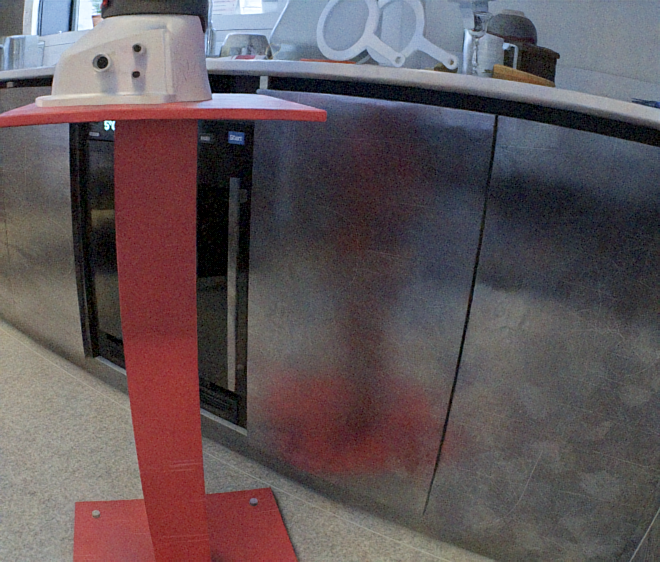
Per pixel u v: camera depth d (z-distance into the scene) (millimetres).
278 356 1135
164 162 644
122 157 626
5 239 1652
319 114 558
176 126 632
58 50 2289
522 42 1053
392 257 941
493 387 904
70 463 1223
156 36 570
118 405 1485
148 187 648
